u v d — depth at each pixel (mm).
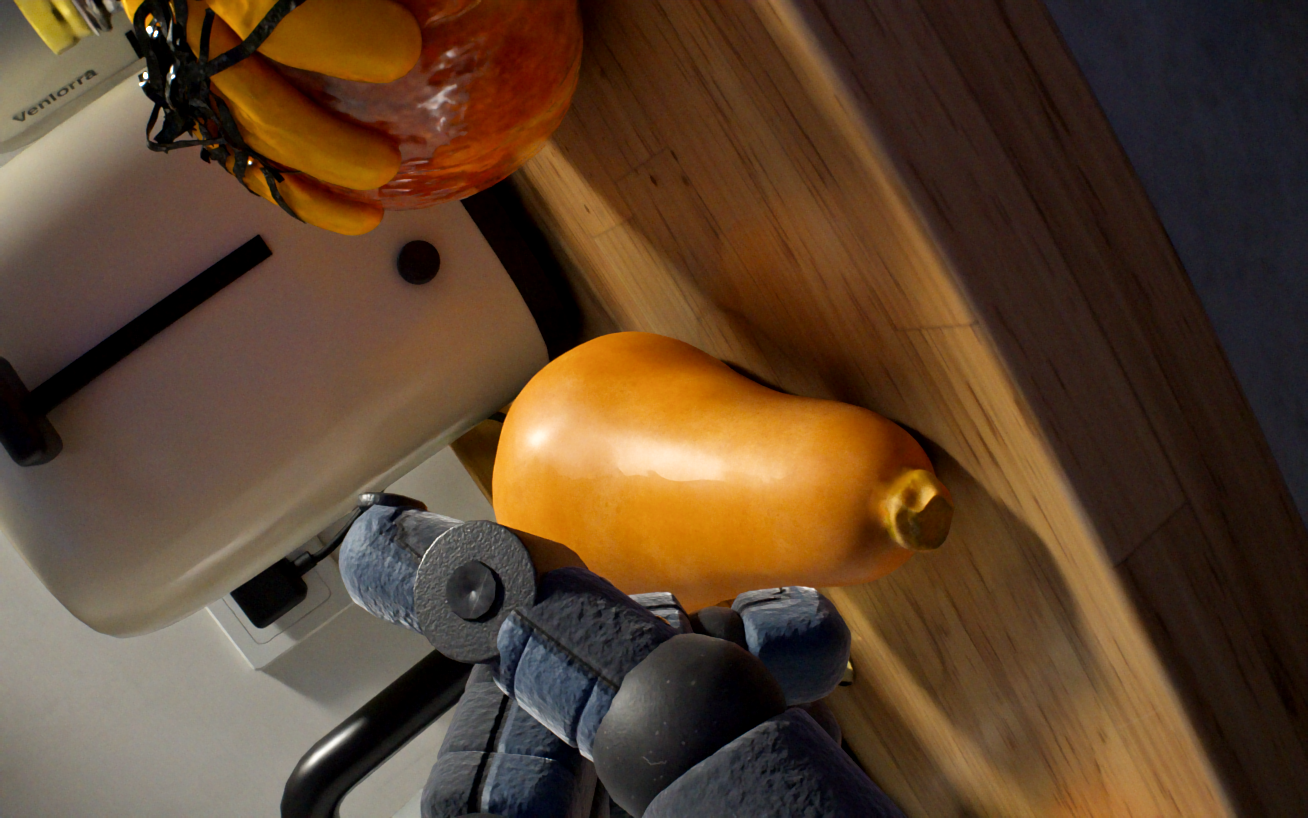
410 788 693
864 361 188
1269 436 214
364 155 173
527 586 124
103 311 295
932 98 144
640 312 291
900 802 398
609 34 193
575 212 285
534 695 122
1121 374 155
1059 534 163
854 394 201
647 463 209
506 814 118
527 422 235
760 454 189
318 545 662
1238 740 165
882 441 178
